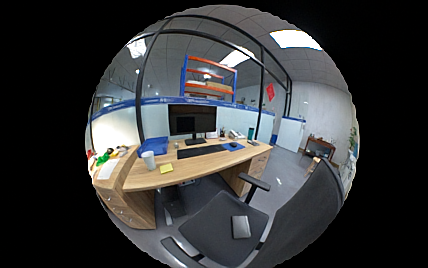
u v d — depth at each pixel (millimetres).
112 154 367
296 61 1133
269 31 528
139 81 486
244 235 268
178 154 585
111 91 1516
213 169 482
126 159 406
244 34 819
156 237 290
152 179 330
